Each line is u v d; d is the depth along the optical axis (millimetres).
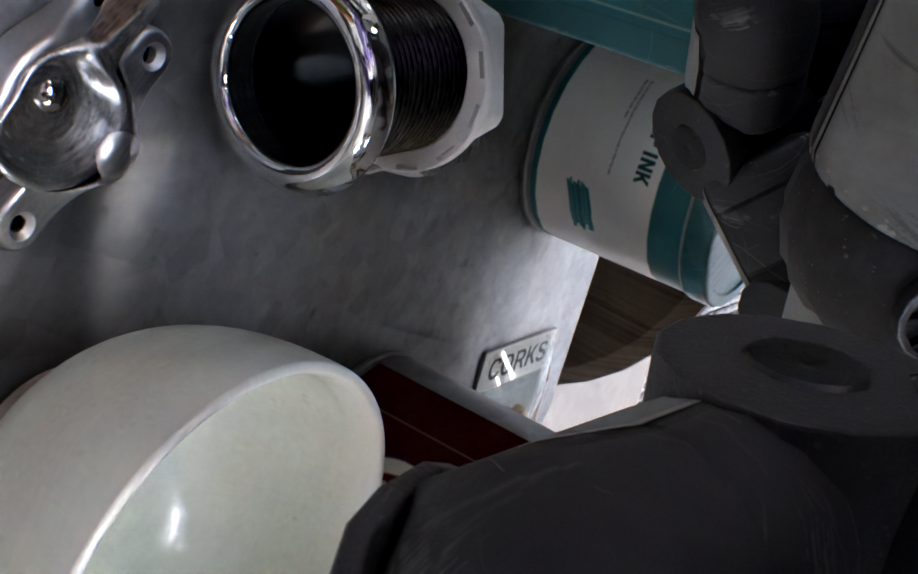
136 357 273
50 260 302
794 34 215
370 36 287
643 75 479
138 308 337
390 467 421
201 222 345
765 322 103
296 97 336
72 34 269
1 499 256
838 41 241
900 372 95
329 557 345
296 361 280
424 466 81
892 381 93
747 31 214
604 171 476
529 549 68
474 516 71
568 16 358
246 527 354
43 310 306
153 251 332
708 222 455
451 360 517
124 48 274
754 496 77
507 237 515
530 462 74
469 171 464
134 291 332
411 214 441
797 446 83
